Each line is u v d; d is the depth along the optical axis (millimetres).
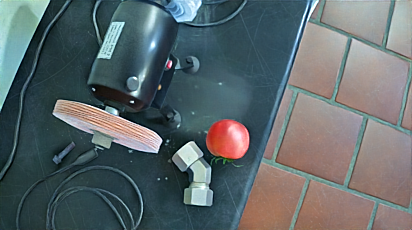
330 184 1484
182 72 713
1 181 672
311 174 1489
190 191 643
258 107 704
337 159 1499
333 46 1580
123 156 685
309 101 1537
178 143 691
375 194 1477
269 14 736
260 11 737
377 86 1554
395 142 1515
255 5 739
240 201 676
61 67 712
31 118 694
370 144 1512
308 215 1461
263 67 717
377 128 1523
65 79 708
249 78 713
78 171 674
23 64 712
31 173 676
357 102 1540
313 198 1472
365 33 1594
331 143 1510
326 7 1610
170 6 625
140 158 685
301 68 1560
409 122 1530
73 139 689
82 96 703
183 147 653
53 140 688
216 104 704
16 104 698
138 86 520
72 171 679
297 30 732
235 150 630
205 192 642
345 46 1582
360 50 1579
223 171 684
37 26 726
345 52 1578
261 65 718
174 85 709
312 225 1454
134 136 519
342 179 1486
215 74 714
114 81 539
